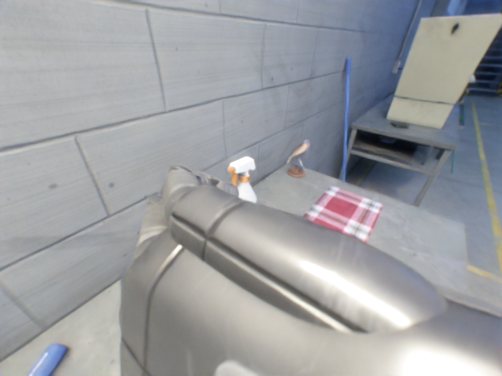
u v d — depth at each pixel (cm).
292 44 86.6
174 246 6.0
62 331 46.7
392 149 194.0
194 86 58.8
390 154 185.3
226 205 5.6
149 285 5.6
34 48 34.5
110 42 41.3
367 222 77.1
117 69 43.6
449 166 305.3
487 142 382.0
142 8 43.4
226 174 83.9
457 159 324.3
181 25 50.3
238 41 64.9
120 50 42.9
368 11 136.3
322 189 93.2
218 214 5.4
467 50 147.6
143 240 7.5
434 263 63.8
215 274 5.3
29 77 35.1
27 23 33.2
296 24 84.0
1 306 43.5
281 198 87.1
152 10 44.8
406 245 69.1
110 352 43.8
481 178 280.4
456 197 244.5
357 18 127.1
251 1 63.4
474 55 147.2
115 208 53.8
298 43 89.6
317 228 5.1
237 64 67.9
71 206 46.1
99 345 44.8
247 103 78.4
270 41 75.9
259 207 5.7
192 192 6.0
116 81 44.2
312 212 80.7
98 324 47.9
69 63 38.0
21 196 39.5
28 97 35.8
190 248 5.7
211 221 5.4
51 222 44.4
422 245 69.3
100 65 41.3
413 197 241.9
